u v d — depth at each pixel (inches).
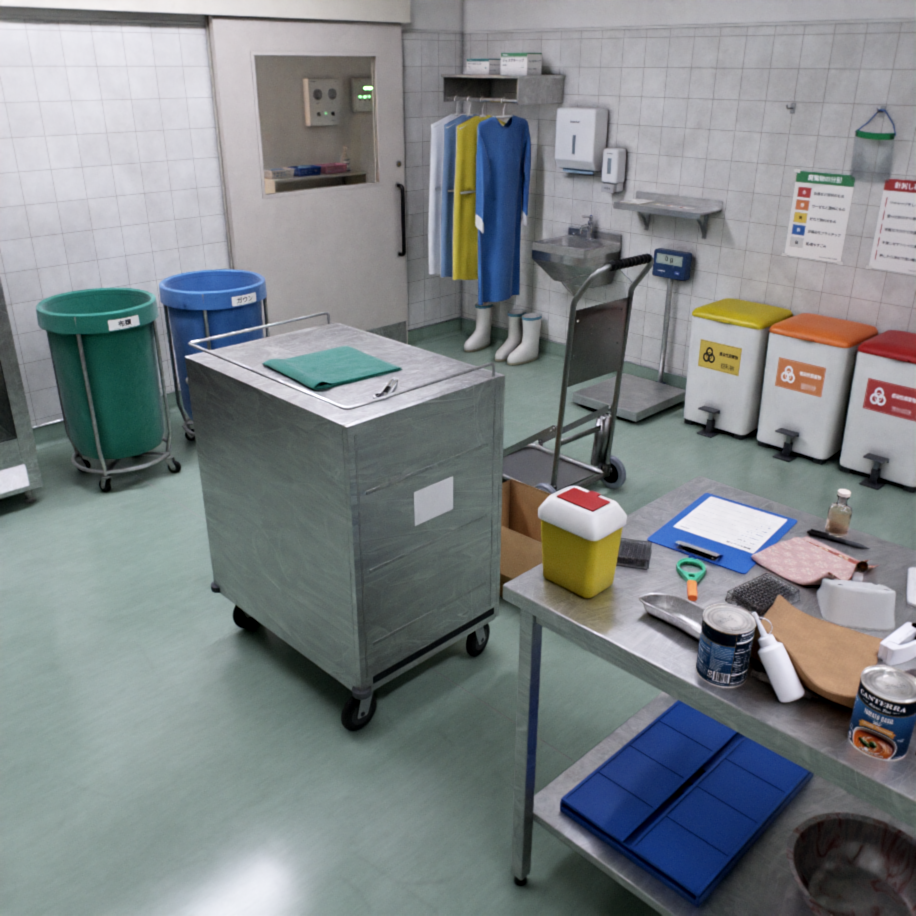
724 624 58.51
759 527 79.46
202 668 114.32
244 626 121.49
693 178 191.65
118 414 155.77
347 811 92.58
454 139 210.52
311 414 89.72
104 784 95.93
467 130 206.94
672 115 190.93
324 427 88.69
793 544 76.55
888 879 74.47
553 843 88.87
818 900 72.83
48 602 128.15
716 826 78.09
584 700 108.82
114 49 167.40
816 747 54.11
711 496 85.17
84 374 150.36
